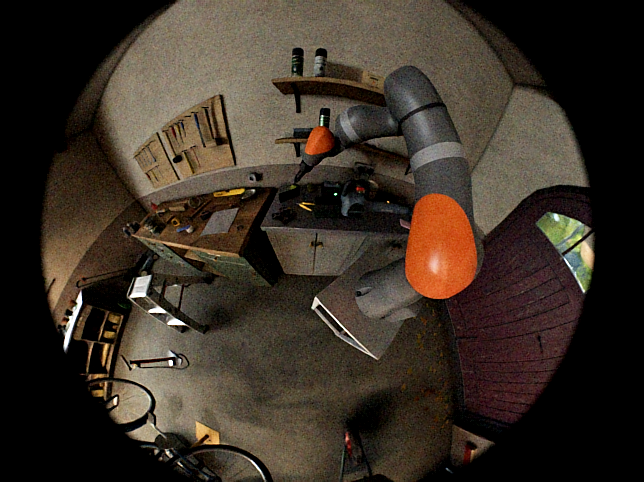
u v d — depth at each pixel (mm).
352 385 522
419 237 157
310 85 302
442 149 106
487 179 394
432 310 958
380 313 335
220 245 524
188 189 843
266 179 907
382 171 825
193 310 793
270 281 1017
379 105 419
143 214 869
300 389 496
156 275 395
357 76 299
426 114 93
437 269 117
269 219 653
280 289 1195
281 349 762
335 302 422
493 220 395
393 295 271
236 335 768
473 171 532
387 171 818
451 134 85
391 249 832
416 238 164
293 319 988
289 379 559
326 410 343
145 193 667
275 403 361
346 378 579
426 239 142
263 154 731
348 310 399
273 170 847
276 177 900
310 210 719
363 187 572
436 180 131
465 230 92
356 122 241
